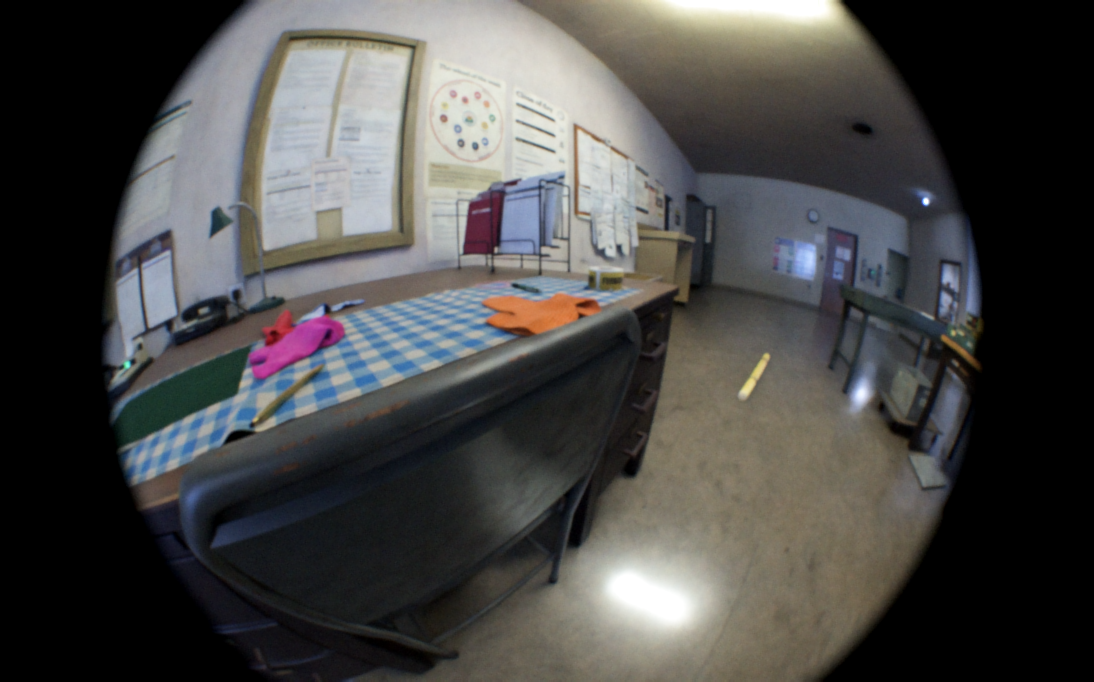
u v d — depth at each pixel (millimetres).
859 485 519
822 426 1020
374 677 180
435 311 484
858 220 2909
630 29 1309
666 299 693
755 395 1486
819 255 4041
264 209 607
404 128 962
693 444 1153
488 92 1240
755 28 677
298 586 62
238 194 490
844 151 1612
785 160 3100
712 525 708
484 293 639
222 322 469
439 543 151
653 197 3453
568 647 385
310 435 69
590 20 1266
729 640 274
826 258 3906
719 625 340
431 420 105
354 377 236
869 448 670
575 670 311
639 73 2057
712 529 692
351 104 724
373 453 105
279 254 708
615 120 2346
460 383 115
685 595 482
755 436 1116
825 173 2688
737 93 1833
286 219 701
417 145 1069
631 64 1904
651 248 3054
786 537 529
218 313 444
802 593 281
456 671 286
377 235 1055
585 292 643
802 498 655
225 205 453
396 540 116
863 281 3202
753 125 2434
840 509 487
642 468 1052
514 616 484
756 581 429
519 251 1005
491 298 554
